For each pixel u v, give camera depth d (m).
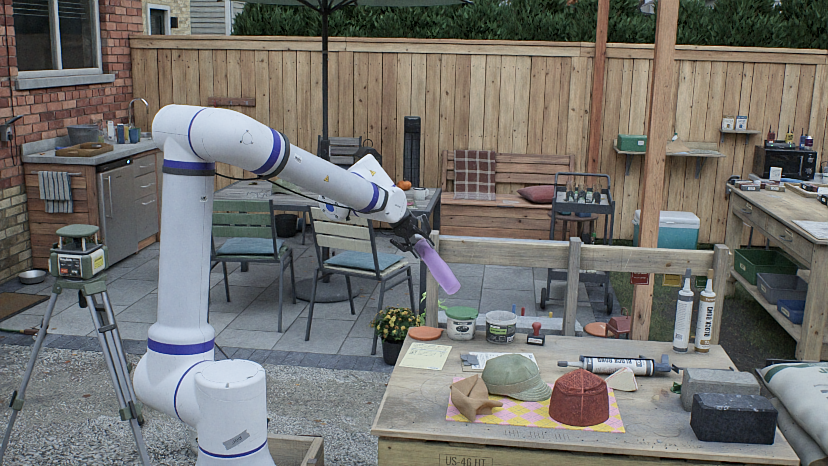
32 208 6.085
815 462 2.176
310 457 3.168
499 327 2.714
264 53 7.481
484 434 2.088
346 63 7.388
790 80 6.939
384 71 7.378
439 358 2.594
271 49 7.447
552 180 7.348
